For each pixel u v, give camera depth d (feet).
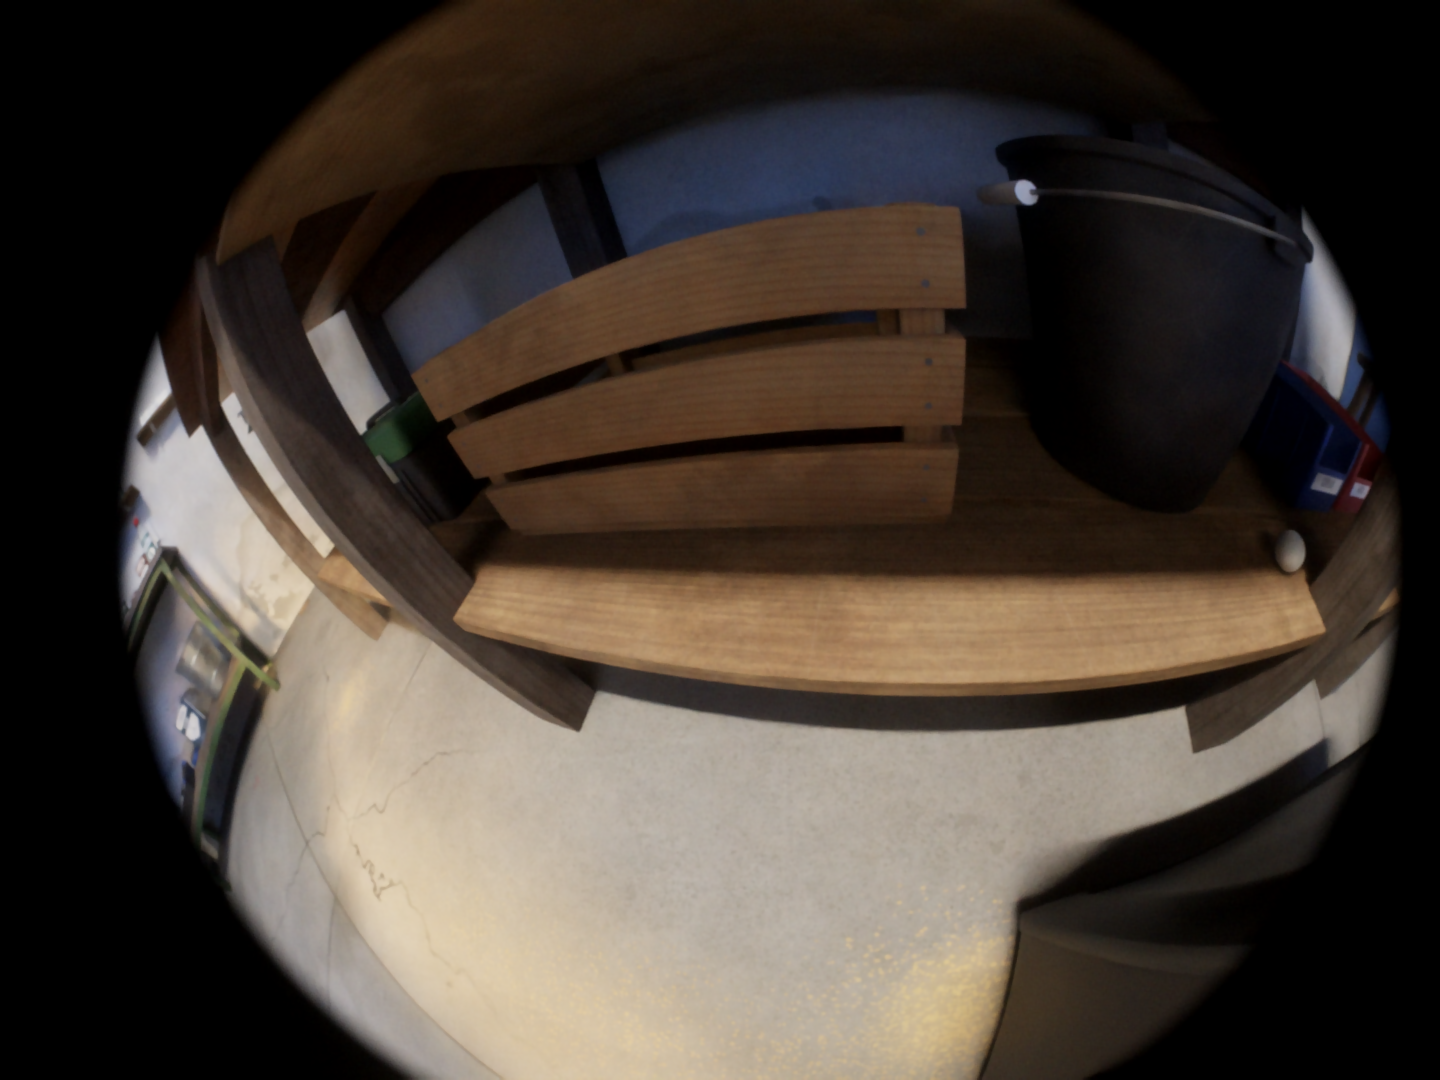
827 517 0.918
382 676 2.068
